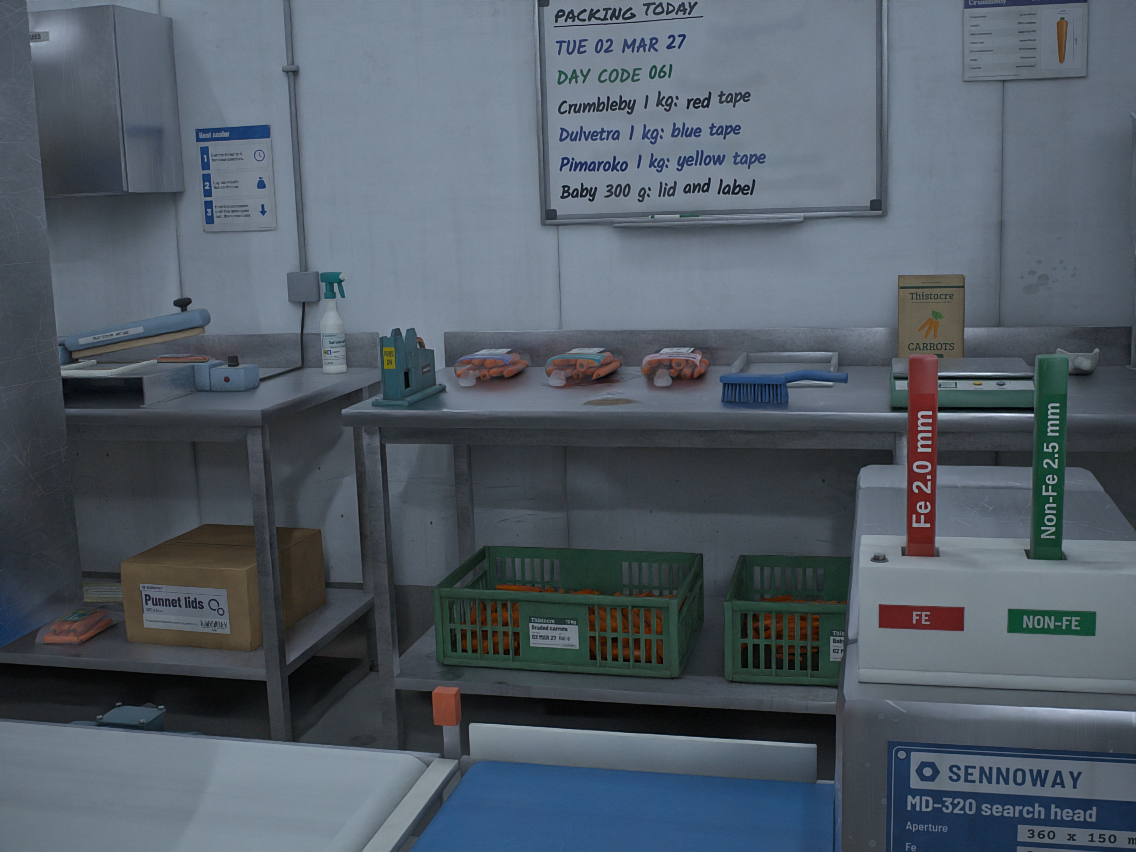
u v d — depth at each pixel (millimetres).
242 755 1179
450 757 1180
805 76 3312
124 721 1311
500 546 3472
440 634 3127
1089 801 597
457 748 1176
